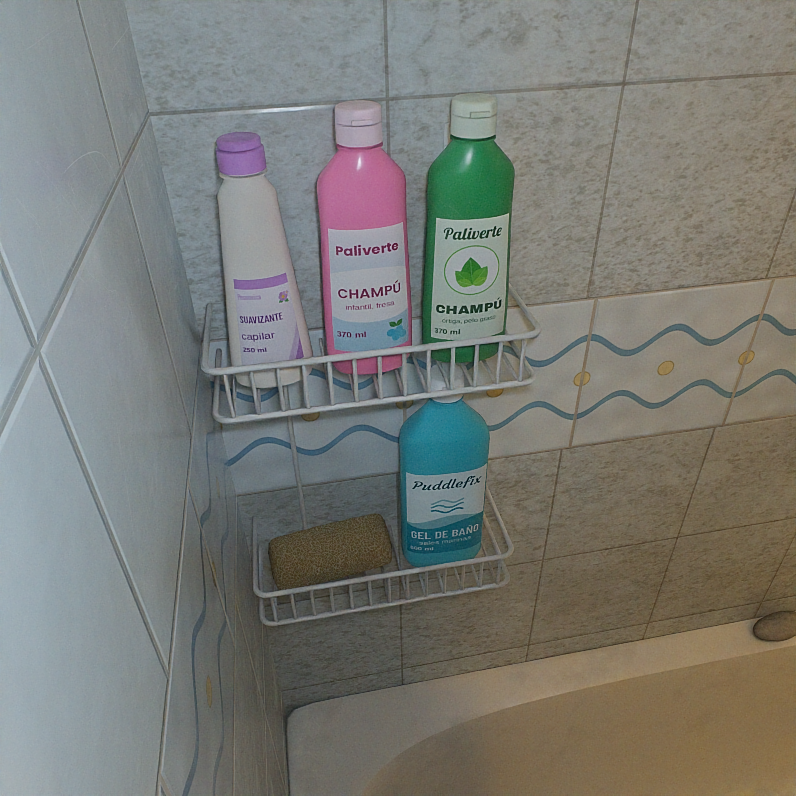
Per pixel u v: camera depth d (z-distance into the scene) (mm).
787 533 977
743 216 645
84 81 326
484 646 1001
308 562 688
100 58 365
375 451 733
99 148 338
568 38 520
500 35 510
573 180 590
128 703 272
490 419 737
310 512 769
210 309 577
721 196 628
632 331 702
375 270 514
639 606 1017
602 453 803
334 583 667
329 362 513
